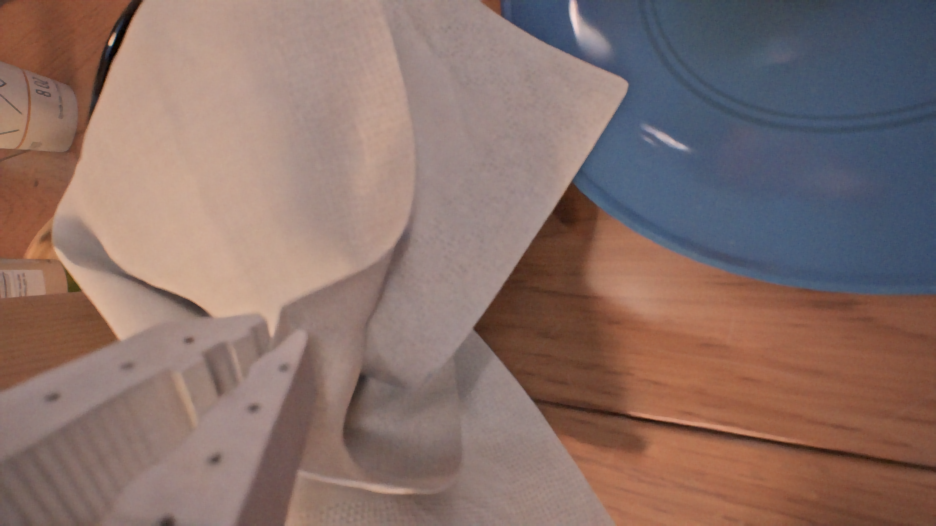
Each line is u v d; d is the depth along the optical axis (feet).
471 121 0.455
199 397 0.275
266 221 0.375
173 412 0.270
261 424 0.230
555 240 0.552
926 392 0.385
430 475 0.383
